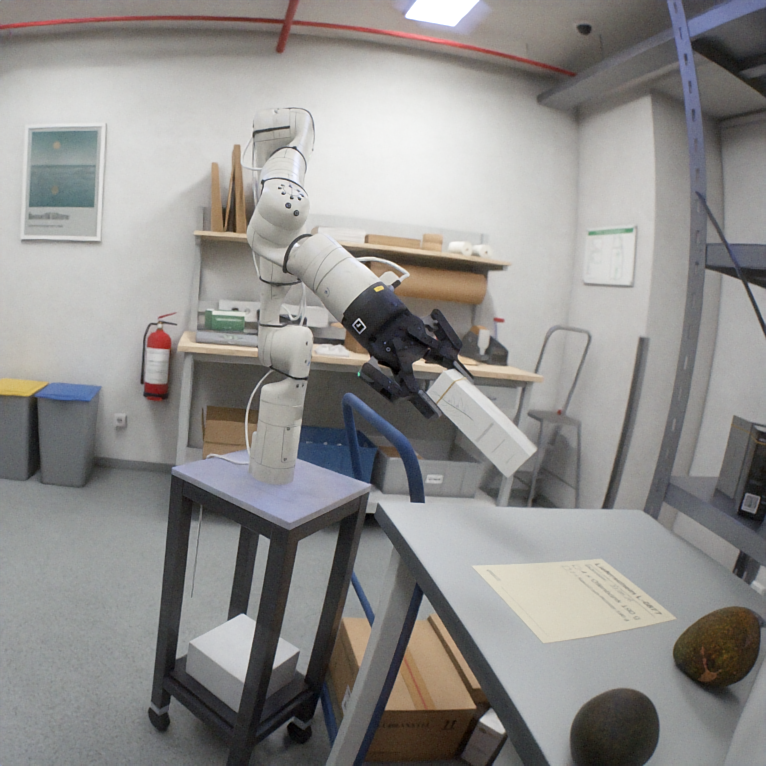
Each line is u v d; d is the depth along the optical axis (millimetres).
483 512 642
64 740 1220
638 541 516
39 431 2873
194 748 1208
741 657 205
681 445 1966
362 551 2273
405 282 2527
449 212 2630
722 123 1521
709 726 199
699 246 504
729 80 1166
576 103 2191
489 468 2871
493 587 458
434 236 2429
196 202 2869
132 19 2384
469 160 2545
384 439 2761
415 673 1008
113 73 2788
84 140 2876
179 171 2848
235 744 1020
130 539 2355
